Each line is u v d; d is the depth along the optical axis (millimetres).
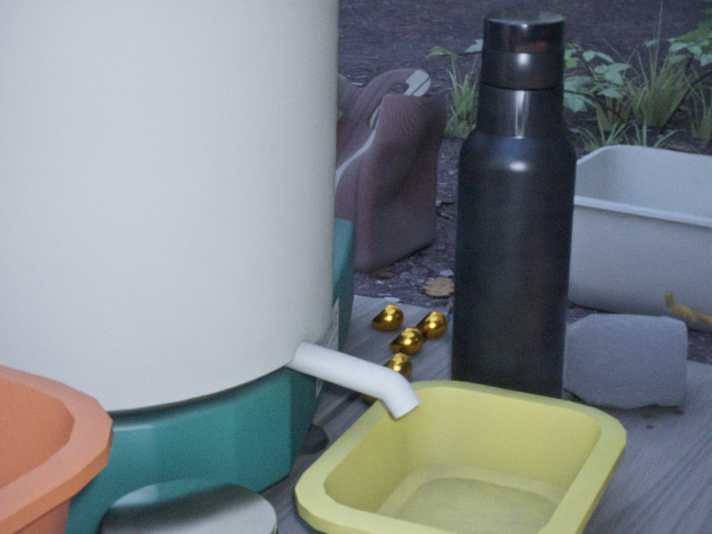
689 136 3388
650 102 3461
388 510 793
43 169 657
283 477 805
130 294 688
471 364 864
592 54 3603
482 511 797
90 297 683
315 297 784
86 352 693
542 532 676
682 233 2122
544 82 806
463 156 834
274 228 728
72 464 518
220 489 710
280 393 783
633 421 920
